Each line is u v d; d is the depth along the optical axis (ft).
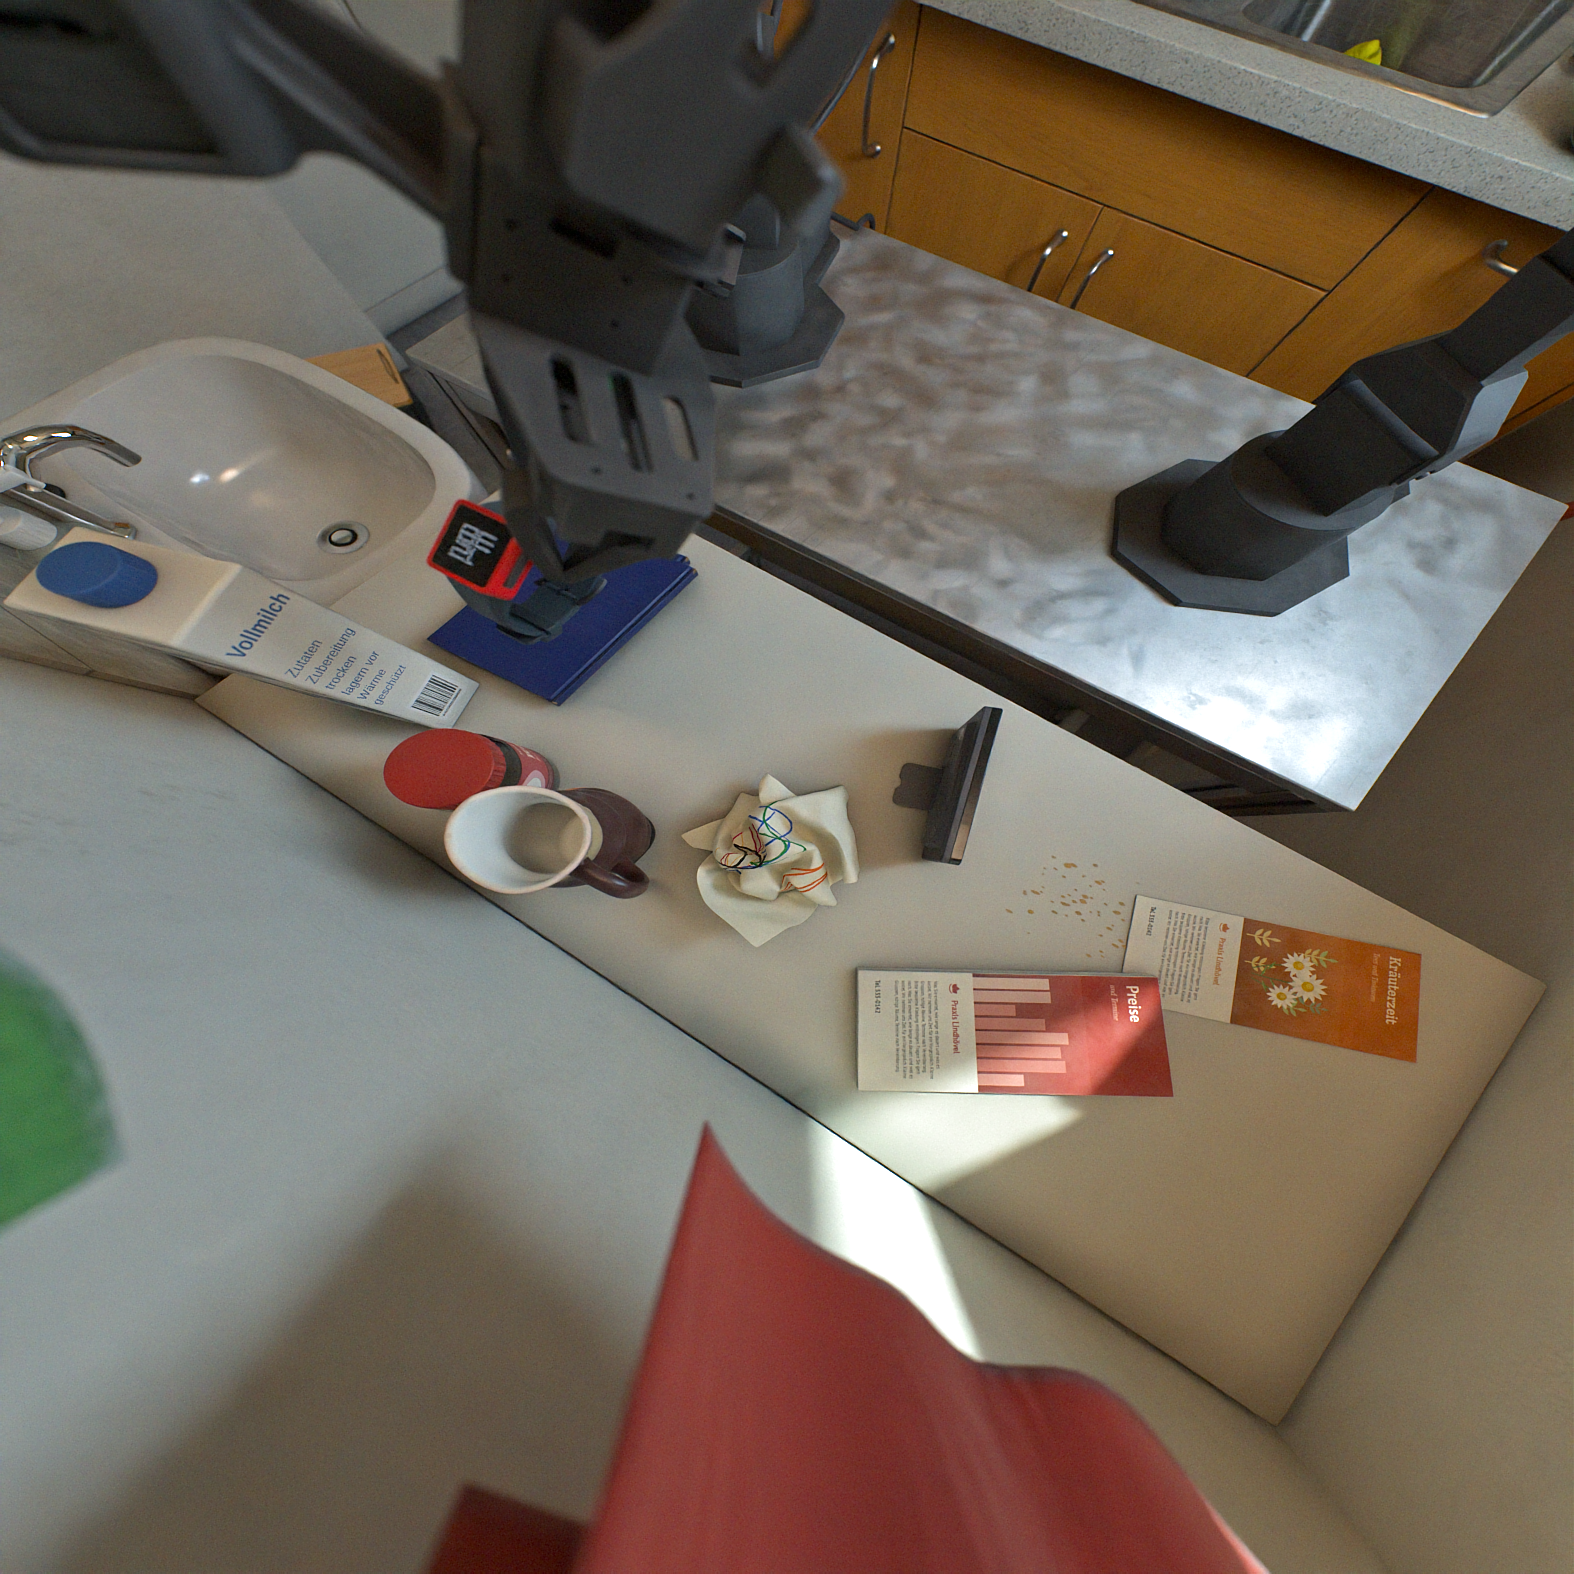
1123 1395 0.876
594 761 1.367
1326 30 2.618
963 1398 0.395
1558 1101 1.101
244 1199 0.456
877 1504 0.306
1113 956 1.254
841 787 1.299
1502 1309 0.954
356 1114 0.585
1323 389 2.939
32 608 0.772
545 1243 0.568
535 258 0.383
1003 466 1.634
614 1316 0.537
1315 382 2.930
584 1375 0.475
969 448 1.651
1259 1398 1.041
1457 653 1.480
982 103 2.655
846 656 1.451
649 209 0.332
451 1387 0.417
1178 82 2.216
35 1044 0.251
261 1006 0.647
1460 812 1.783
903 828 1.329
